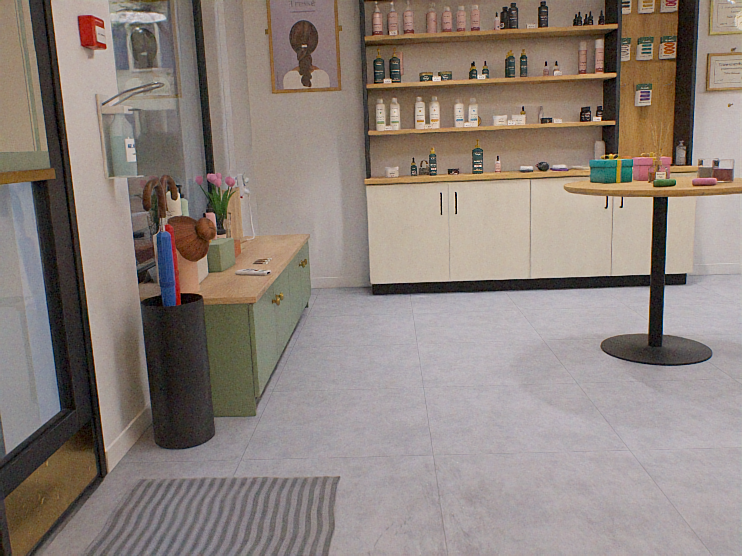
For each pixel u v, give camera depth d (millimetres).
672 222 4212
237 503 1876
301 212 4612
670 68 4352
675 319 3546
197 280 2534
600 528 1696
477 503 1837
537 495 1865
